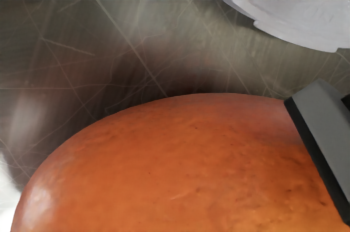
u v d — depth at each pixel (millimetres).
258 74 154
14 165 147
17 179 149
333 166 72
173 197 91
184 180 92
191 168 93
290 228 87
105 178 97
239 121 102
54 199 101
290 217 88
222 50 149
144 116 109
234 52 150
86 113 147
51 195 102
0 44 136
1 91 140
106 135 107
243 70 152
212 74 151
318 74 158
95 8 138
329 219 89
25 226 105
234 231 87
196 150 96
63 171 105
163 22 143
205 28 146
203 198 90
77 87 144
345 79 160
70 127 147
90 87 145
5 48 137
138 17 141
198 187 91
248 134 99
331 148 75
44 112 144
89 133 112
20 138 145
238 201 89
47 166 112
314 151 77
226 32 148
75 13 138
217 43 148
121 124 109
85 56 142
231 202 89
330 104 83
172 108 109
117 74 145
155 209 90
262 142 97
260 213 88
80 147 108
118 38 142
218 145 96
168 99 117
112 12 140
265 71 154
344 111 82
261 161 94
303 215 89
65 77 143
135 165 97
